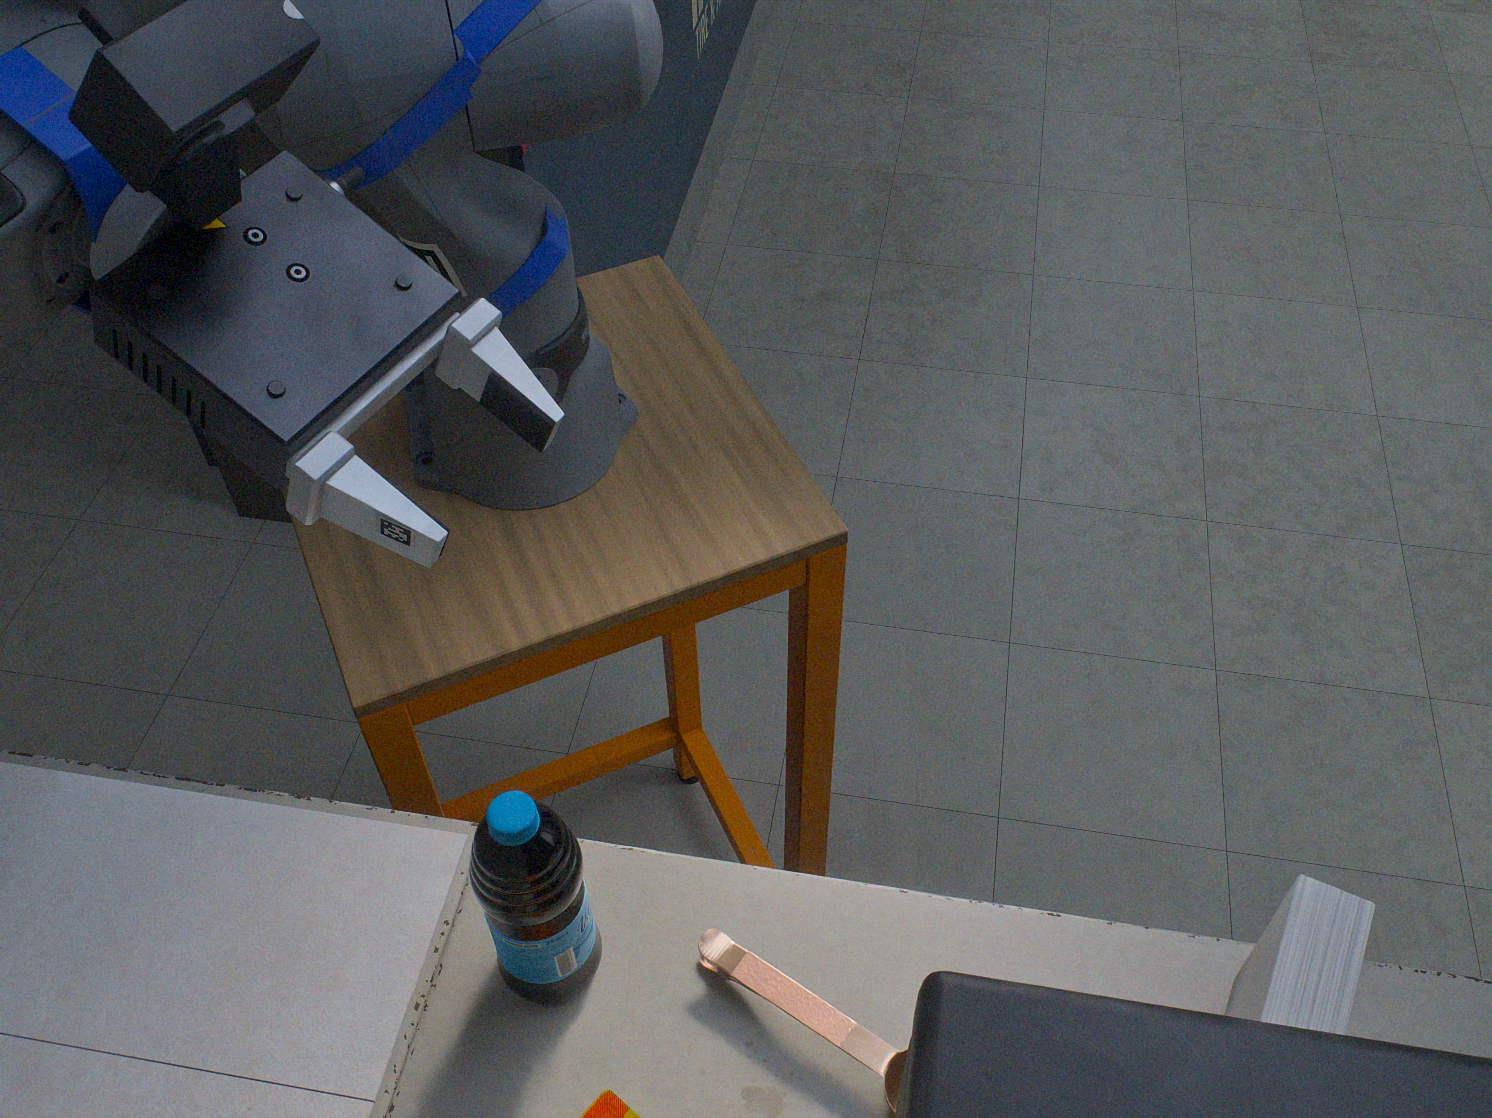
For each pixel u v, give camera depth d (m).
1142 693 1.984
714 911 0.793
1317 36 3.235
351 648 0.957
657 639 2.056
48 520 2.228
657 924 0.788
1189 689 1.988
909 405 2.395
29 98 0.466
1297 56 3.175
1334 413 2.373
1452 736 1.931
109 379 2.457
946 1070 0.414
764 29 3.240
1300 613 2.080
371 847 0.819
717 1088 0.725
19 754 0.868
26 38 0.476
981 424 2.362
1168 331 2.523
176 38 0.414
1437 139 2.940
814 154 2.920
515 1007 0.756
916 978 0.765
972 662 2.023
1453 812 1.850
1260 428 2.350
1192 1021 0.424
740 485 1.060
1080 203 2.793
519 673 0.980
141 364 0.493
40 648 2.054
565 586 0.993
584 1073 0.731
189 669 2.026
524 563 1.008
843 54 3.197
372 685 0.936
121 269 0.480
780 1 3.369
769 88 3.099
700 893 0.800
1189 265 2.654
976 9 3.335
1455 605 2.088
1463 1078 0.411
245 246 0.502
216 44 0.421
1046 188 2.830
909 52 3.201
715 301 2.591
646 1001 0.757
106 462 2.317
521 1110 0.719
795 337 2.520
